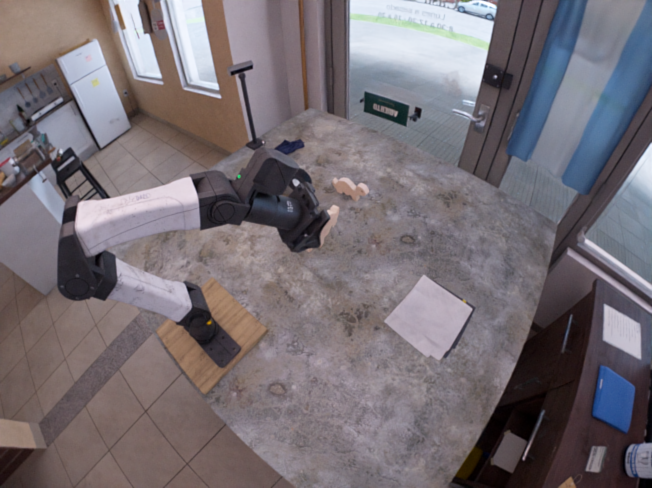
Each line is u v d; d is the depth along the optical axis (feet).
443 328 2.063
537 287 2.264
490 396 1.730
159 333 1.990
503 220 2.764
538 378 2.807
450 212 2.824
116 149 9.624
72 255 0.842
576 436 1.548
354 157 3.366
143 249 2.573
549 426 1.918
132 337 4.893
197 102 7.501
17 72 5.589
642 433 1.393
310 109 4.167
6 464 2.274
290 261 2.486
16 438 2.584
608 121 2.117
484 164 3.821
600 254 3.305
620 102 1.882
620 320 2.150
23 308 4.979
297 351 2.009
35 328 4.676
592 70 1.953
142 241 2.638
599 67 1.849
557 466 1.429
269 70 4.403
